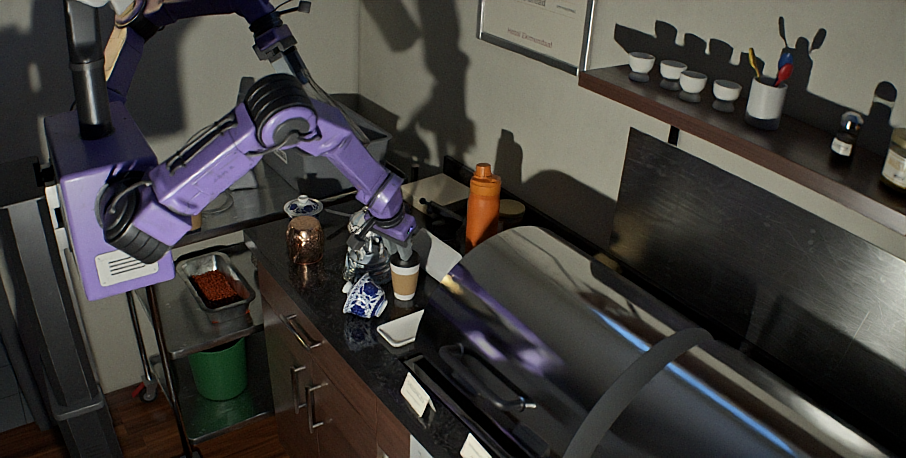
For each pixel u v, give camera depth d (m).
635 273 1.569
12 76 1.710
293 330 1.621
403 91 2.203
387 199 1.273
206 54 2.051
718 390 1.001
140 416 2.348
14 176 1.118
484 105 1.890
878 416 1.145
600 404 1.070
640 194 1.519
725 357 1.072
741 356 1.097
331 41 2.294
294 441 2.026
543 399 1.119
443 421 1.232
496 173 1.925
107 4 1.795
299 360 1.762
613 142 1.548
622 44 1.449
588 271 1.273
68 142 1.125
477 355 1.232
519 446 1.155
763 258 1.294
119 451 1.376
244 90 2.184
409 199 1.943
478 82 1.885
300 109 0.970
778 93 1.054
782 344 1.300
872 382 1.145
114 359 2.300
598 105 1.555
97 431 1.300
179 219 1.006
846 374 1.189
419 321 1.476
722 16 1.230
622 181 1.553
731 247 1.352
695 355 1.068
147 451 2.208
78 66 1.071
